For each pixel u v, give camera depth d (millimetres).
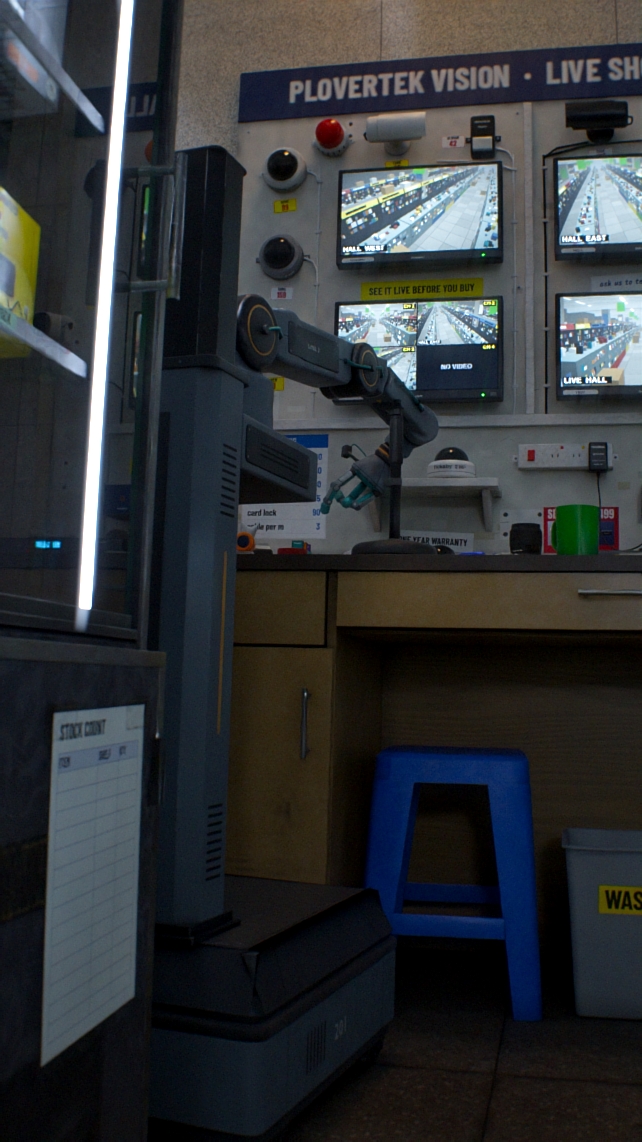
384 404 2203
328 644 1967
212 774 1370
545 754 2372
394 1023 1823
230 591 1434
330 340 1949
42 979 639
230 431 1447
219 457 1414
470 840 2375
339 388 2048
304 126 2754
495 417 2525
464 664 2437
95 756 718
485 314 2511
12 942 605
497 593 1905
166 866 1323
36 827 637
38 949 636
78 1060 685
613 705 2359
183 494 1392
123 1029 758
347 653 2066
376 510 2493
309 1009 1343
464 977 2128
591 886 1879
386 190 2607
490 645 2430
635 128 2579
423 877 2383
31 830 631
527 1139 1343
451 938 2351
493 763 1949
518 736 2389
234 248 1506
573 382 2446
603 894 1874
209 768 1363
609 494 2461
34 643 636
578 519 1927
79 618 750
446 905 2364
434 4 2755
